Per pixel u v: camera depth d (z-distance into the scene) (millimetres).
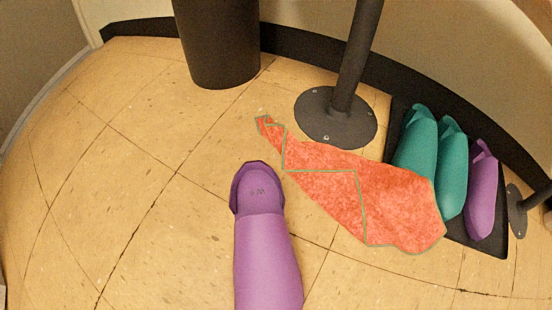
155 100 471
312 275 273
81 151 380
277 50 572
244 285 216
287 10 452
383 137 418
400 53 403
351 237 305
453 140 322
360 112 443
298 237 306
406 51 390
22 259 174
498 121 335
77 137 406
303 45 521
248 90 485
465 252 267
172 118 435
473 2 189
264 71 530
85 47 719
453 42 295
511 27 152
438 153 355
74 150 381
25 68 372
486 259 246
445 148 334
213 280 264
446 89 392
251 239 225
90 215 296
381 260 281
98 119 441
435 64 367
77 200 309
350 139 403
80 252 249
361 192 336
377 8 219
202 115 440
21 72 354
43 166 345
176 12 319
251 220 232
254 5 355
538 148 250
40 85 521
